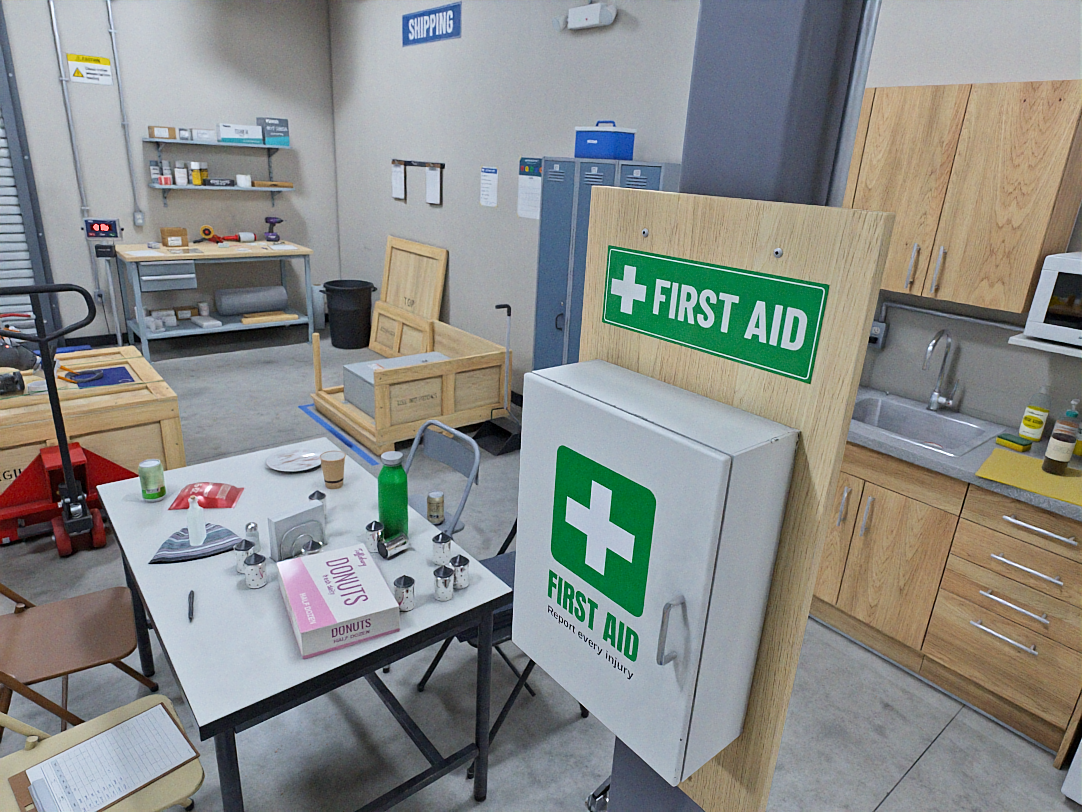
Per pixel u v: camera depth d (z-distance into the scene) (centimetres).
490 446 447.3
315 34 652.3
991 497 225.2
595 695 82.7
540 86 444.2
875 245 60.6
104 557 306.5
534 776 210.2
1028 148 223.2
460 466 267.4
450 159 538.5
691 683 70.1
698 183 76.2
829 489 68.4
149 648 237.4
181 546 186.6
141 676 230.1
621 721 79.7
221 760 140.1
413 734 196.4
